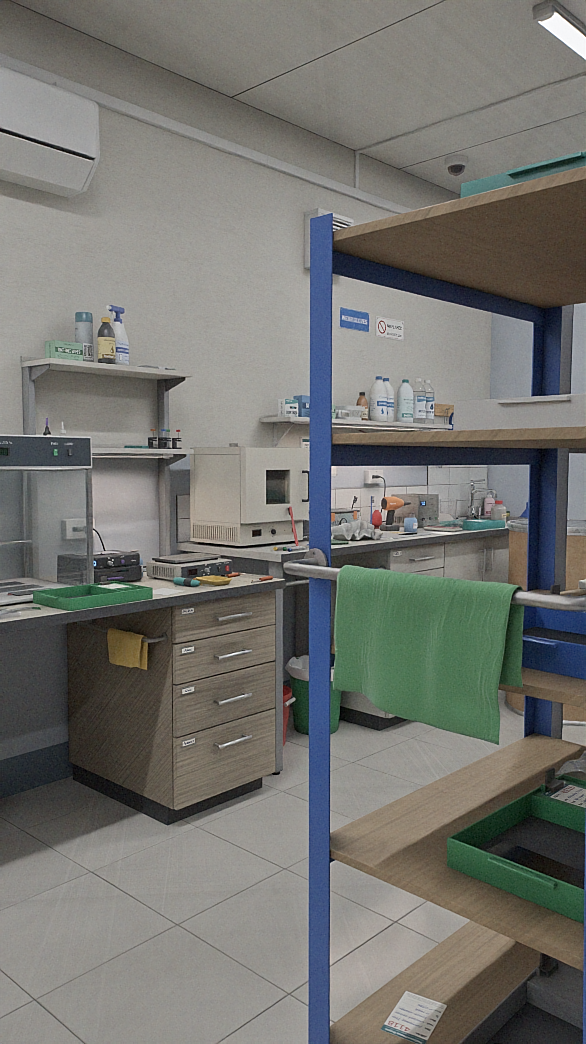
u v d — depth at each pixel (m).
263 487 3.274
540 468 1.462
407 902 2.291
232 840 2.656
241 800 2.963
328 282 0.997
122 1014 1.840
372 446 1.114
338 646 0.925
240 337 3.700
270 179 3.783
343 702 3.840
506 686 0.865
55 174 2.868
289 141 3.857
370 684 0.894
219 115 3.549
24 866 2.497
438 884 0.965
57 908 2.265
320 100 3.618
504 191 0.838
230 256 3.634
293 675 3.655
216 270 3.580
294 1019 1.822
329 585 1.022
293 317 3.938
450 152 4.225
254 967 2.003
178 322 3.447
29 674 3.041
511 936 0.879
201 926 2.175
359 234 0.966
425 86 3.489
